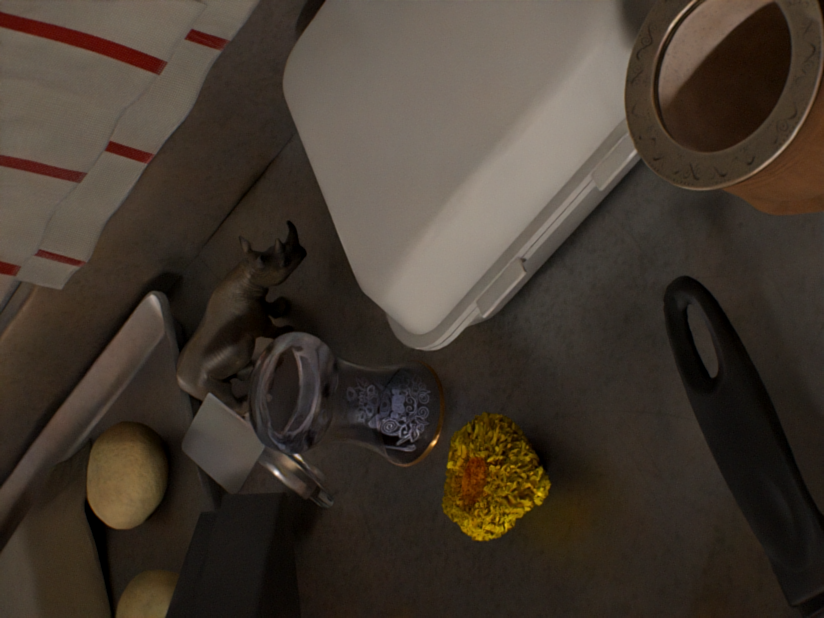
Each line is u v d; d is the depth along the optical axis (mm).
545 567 650
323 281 837
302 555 806
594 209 666
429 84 655
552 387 668
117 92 763
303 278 855
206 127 863
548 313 679
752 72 543
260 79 842
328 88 724
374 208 673
